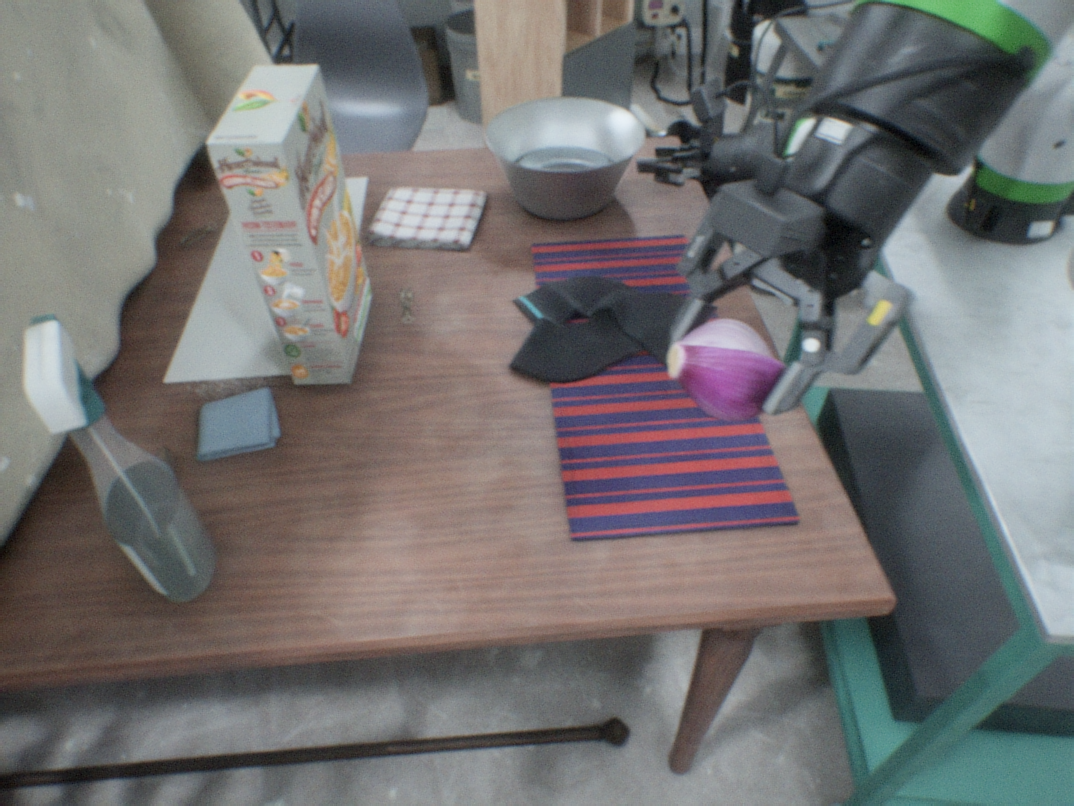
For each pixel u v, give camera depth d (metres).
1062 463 0.802
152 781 1.292
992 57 0.349
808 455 0.810
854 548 0.726
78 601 0.699
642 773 1.285
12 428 0.724
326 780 1.287
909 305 0.418
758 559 0.718
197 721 1.362
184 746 1.332
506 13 1.772
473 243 1.114
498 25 1.810
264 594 0.700
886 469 1.346
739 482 0.780
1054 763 1.088
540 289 1.015
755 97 2.652
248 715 1.367
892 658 1.143
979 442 0.824
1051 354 0.923
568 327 0.953
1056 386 0.884
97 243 0.915
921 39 0.363
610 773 1.286
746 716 1.351
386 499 0.777
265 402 0.865
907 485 1.320
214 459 0.820
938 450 1.376
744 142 0.897
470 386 0.895
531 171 1.052
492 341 0.953
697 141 1.032
